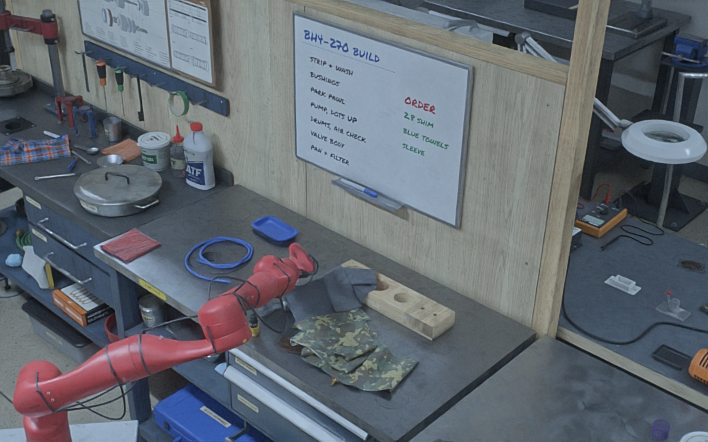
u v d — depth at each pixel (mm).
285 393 2349
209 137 3139
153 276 2611
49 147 3332
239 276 2618
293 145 2845
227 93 2977
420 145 2455
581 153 2164
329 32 2533
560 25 4597
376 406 2156
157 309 2843
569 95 2095
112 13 3243
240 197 3018
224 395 2621
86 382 1914
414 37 2347
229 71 2927
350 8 2472
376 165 2601
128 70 3298
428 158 2453
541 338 2390
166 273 2625
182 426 2961
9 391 3500
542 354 2333
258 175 3027
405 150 2500
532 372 2271
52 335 3688
